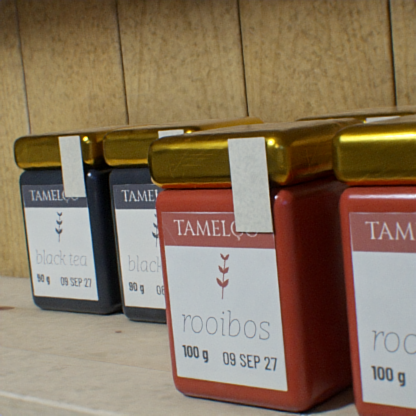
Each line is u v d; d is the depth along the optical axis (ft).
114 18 2.025
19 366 1.532
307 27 1.732
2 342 1.701
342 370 1.235
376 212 1.070
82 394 1.355
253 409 1.225
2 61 2.269
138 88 2.011
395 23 1.623
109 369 1.467
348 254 1.102
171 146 1.233
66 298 1.874
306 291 1.169
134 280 1.730
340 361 1.232
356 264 1.095
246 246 1.183
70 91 2.140
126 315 1.762
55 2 2.127
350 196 1.091
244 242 1.184
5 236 2.359
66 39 2.123
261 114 1.824
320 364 1.194
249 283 1.189
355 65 1.683
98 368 1.479
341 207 1.100
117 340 1.639
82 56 2.100
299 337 1.168
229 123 1.683
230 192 1.197
